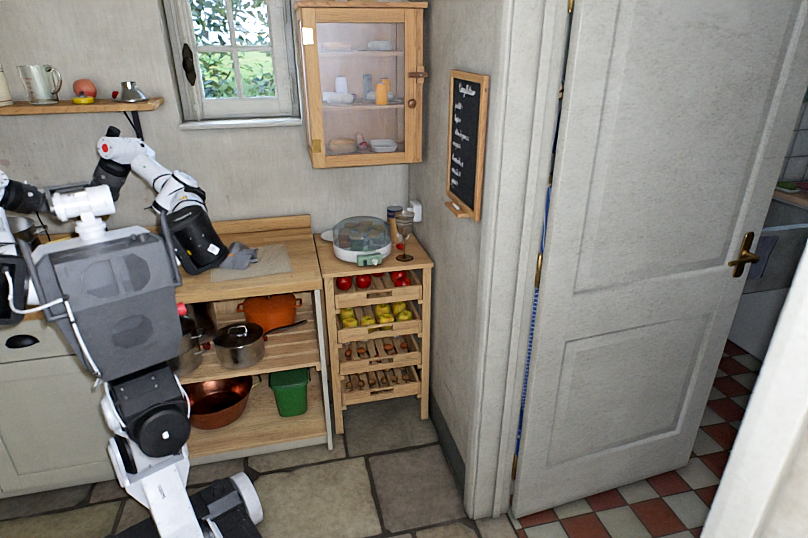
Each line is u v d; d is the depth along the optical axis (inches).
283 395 88.63
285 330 90.81
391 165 93.29
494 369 65.20
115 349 42.54
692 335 72.05
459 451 80.33
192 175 86.00
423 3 70.80
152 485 59.68
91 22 73.98
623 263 62.11
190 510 60.40
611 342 67.34
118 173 61.59
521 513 76.22
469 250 66.21
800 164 115.27
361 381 95.12
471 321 68.30
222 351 79.11
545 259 58.86
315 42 69.70
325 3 68.02
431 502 79.71
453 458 84.24
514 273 59.72
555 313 61.75
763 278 97.71
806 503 23.96
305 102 83.88
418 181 88.12
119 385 45.23
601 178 55.99
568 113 51.21
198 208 49.51
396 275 88.81
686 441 82.51
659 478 83.71
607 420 73.82
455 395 79.32
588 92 50.88
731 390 104.28
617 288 63.47
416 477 84.25
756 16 53.66
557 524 75.95
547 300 60.48
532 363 65.04
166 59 78.11
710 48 53.47
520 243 57.87
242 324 81.54
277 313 88.02
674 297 67.42
